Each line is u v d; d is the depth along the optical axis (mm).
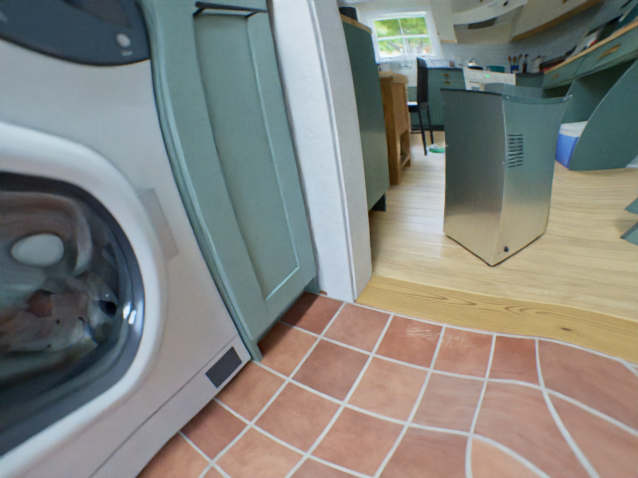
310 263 755
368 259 835
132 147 338
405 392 498
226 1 358
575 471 297
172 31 297
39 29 212
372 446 395
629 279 559
